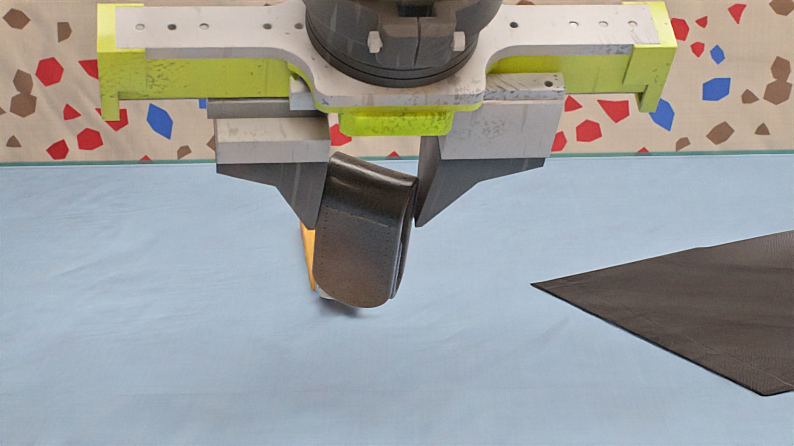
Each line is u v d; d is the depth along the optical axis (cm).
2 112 122.9
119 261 98.5
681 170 118.5
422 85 47.6
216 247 101.1
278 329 85.5
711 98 121.9
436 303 89.3
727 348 80.6
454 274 94.5
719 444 69.6
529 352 81.3
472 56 48.8
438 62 45.1
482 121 50.4
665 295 89.1
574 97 122.0
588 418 72.7
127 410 74.8
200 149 123.5
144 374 79.3
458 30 45.5
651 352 81.0
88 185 117.6
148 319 87.6
